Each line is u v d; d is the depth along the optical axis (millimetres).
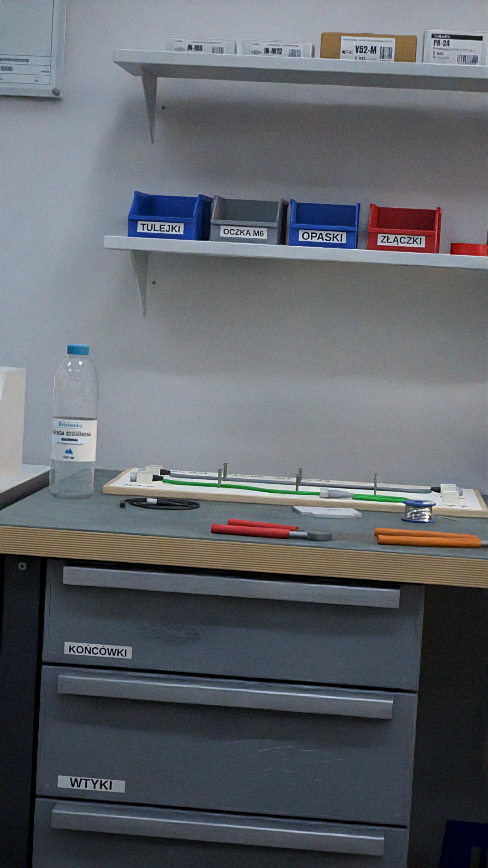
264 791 2476
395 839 2463
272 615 2457
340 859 2472
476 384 3138
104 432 3207
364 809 2464
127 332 3190
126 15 3149
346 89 3123
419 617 2438
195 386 3185
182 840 2492
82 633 2484
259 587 2421
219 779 2480
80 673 2475
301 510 2719
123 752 2490
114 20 3152
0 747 2512
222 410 3184
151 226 2969
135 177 3169
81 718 2493
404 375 3149
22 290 3202
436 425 3150
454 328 3135
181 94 3150
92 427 2746
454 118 3109
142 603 2473
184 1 3138
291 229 2946
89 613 2481
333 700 2423
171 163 3161
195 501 2808
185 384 3187
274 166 3144
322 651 2454
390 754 2455
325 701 2424
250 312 3167
